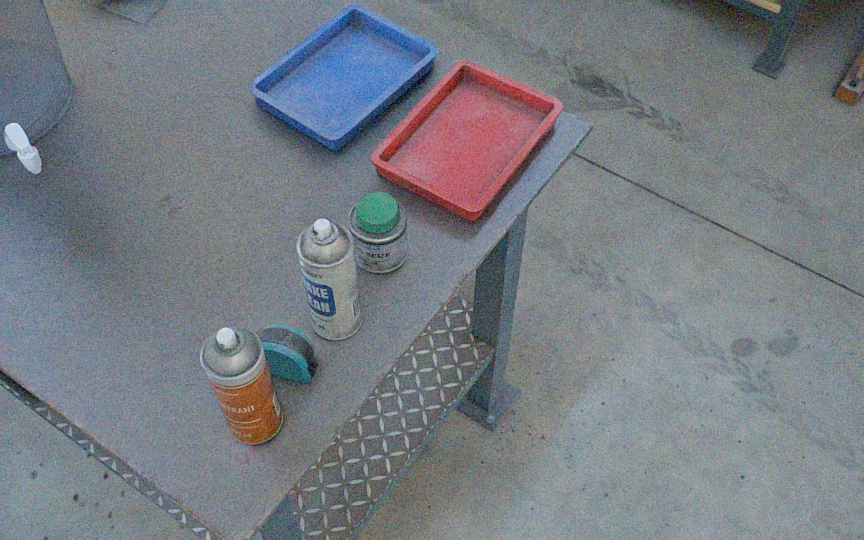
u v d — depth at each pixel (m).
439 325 1.842
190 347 1.164
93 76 1.444
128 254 1.247
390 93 1.376
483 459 2.000
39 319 1.187
